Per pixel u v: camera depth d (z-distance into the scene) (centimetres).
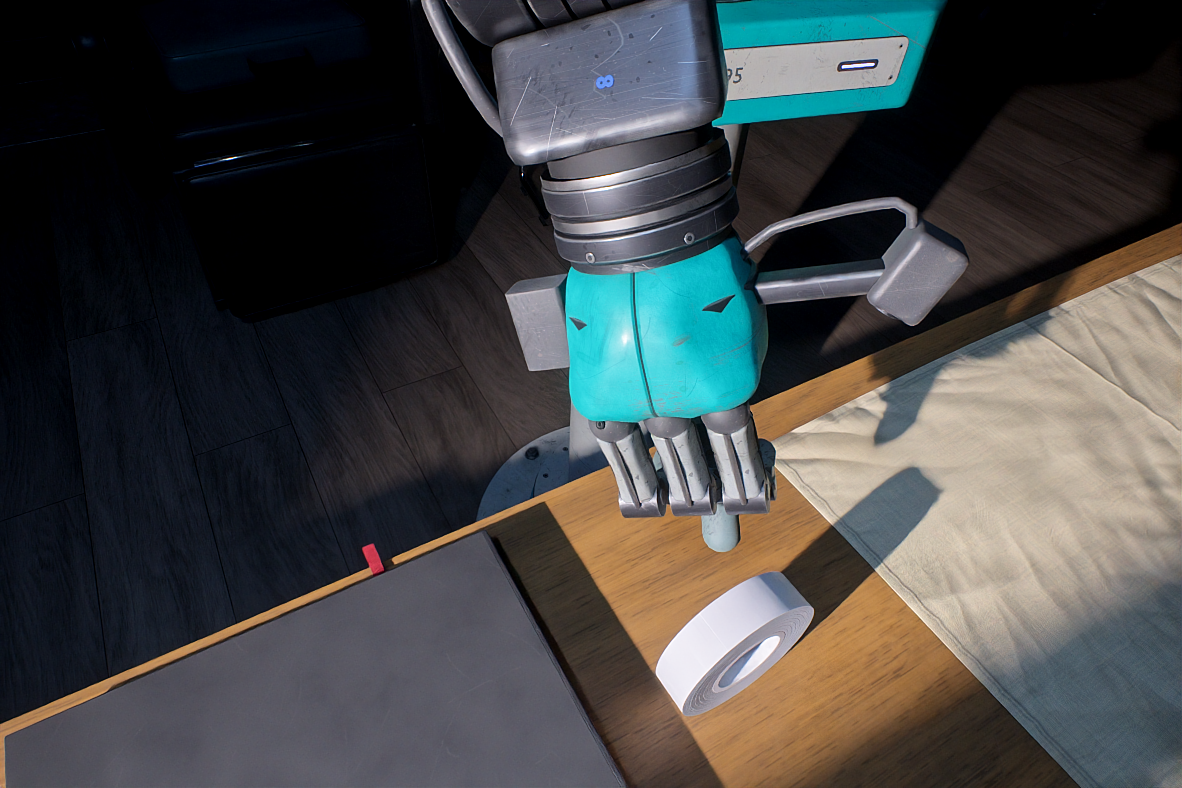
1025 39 310.3
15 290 168.2
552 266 184.1
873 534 41.0
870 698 34.6
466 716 31.3
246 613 116.7
